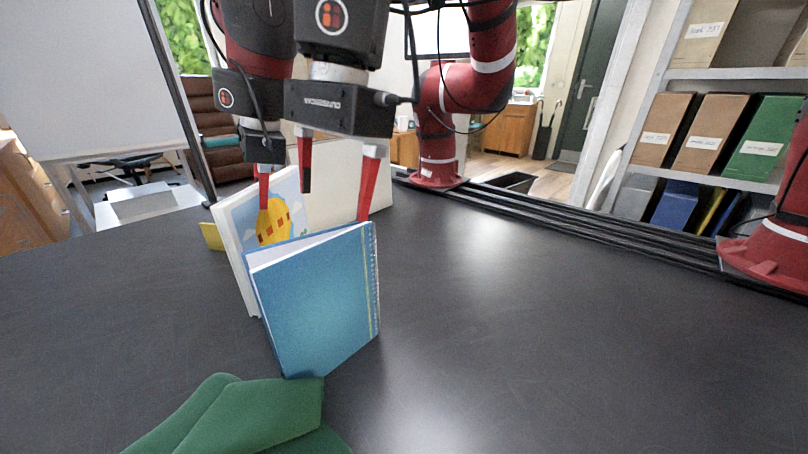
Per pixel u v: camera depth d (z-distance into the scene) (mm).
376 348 440
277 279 290
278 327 312
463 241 726
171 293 558
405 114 2404
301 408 324
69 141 1602
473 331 468
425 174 1027
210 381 362
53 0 1412
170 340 457
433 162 996
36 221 1706
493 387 383
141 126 1791
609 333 462
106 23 1554
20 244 1369
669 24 1207
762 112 915
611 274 600
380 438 330
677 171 1100
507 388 382
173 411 359
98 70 1590
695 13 940
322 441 326
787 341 445
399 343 448
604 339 452
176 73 1824
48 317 504
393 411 357
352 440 328
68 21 1464
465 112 834
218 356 430
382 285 574
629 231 724
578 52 3759
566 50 3841
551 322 484
